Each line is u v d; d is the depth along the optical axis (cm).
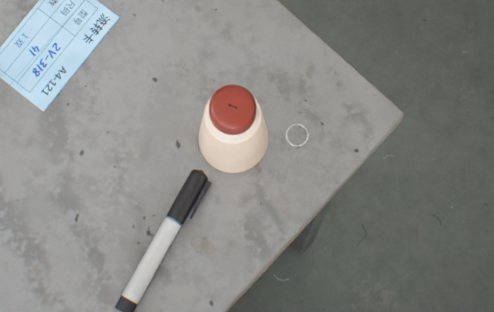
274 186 102.7
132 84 105.5
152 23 107.2
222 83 105.5
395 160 179.5
